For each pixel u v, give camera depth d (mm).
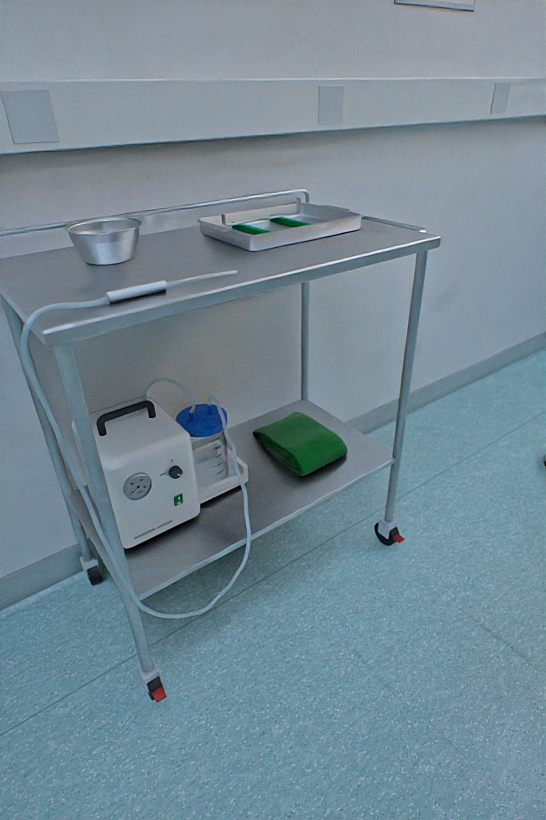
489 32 1504
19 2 858
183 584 1400
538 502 1645
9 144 895
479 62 1530
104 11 933
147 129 1018
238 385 1498
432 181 1623
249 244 964
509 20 1531
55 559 1364
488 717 1084
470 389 2281
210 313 1337
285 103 1169
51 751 1047
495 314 2189
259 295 1407
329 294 1562
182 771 1010
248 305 1399
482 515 1601
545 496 1669
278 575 1419
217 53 1079
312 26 1177
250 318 1422
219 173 1192
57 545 1356
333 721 1084
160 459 1023
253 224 1175
